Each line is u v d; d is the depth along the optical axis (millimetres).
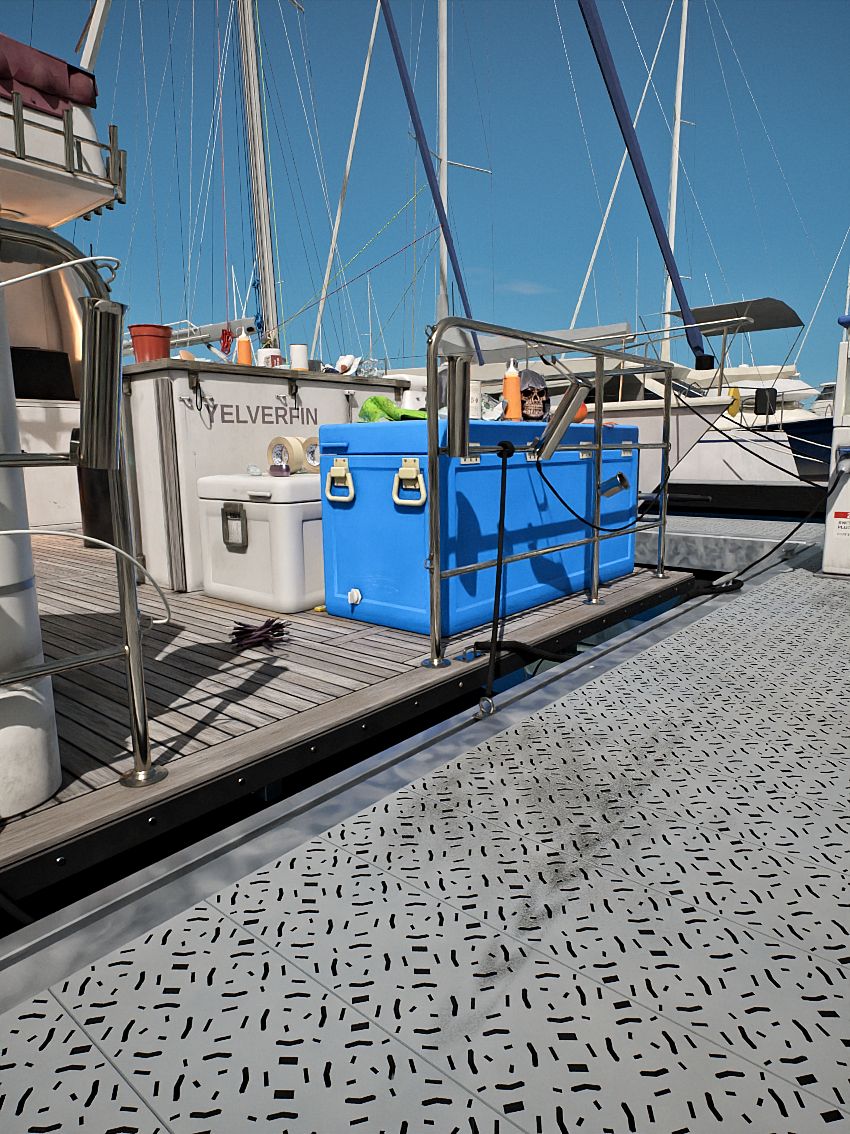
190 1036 612
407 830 935
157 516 2568
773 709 1338
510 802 1004
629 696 1418
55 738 1051
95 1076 574
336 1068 578
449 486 1810
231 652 1767
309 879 832
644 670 1579
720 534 3907
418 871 844
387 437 1882
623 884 814
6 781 968
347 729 1332
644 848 886
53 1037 613
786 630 1896
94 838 968
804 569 2792
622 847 888
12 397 965
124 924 757
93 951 717
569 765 1117
